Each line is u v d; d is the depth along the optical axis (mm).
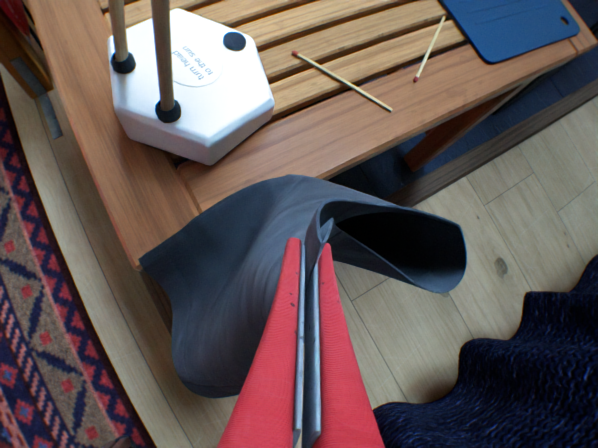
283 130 284
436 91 317
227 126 237
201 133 228
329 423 57
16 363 588
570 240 836
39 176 677
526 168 862
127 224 250
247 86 253
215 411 632
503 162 853
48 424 574
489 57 333
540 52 355
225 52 258
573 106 930
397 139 300
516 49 343
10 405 569
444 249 191
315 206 175
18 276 622
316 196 194
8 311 606
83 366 605
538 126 886
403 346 712
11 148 671
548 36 358
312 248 87
